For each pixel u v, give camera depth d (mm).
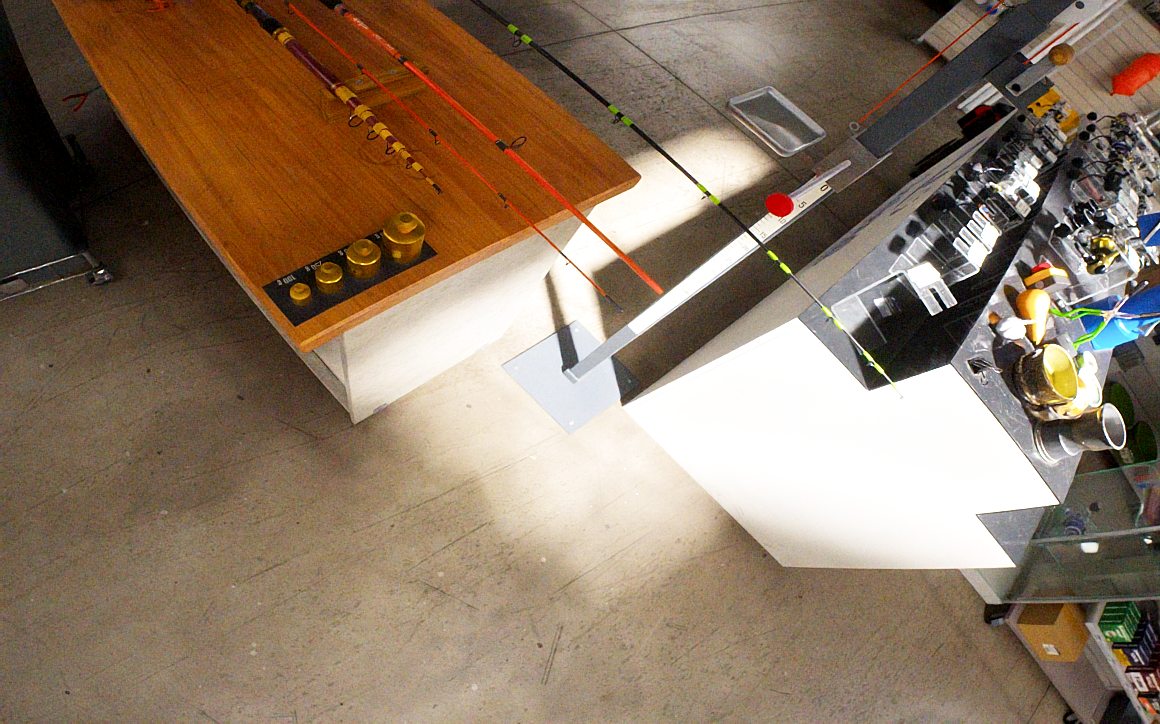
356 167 764
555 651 1388
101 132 1561
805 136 756
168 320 1426
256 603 1224
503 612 1396
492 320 1395
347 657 1235
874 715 1545
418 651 1293
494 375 1656
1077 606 1634
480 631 1358
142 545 1188
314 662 1206
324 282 647
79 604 1070
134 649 1074
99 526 1167
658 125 2310
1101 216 1033
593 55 2397
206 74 753
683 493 1681
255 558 1269
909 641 1696
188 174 683
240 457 1356
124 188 1520
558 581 1471
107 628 1071
